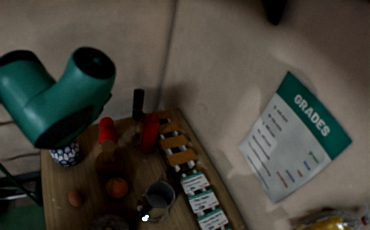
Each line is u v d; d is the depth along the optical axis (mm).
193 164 665
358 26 147
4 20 571
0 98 265
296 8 263
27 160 1211
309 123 303
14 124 953
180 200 619
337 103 232
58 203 601
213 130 680
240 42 458
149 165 708
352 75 187
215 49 569
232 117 566
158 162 717
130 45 817
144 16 728
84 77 259
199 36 630
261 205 477
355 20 149
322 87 260
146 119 625
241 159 553
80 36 722
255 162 488
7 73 252
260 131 455
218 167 683
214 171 690
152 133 645
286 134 371
